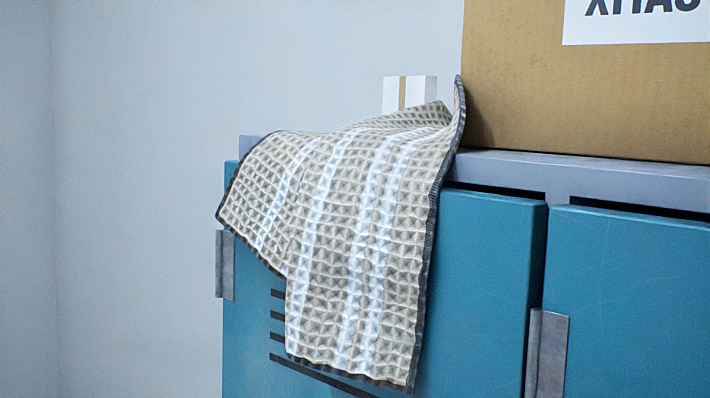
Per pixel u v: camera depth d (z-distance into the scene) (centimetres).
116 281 165.7
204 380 143.3
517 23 48.8
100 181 167.4
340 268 46.6
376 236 45.5
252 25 124.3
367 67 106.5
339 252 46.4
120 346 166.8
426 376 45.3
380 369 45.2
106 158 164.5
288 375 54.8
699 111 41.9
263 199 54.1
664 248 34.3
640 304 35.4
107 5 158.8
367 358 45.6
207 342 141.5
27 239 182.2
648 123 43.8
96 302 173.5
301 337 47.0
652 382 35.2
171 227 147.5
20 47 175.2
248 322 57.8
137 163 155.0
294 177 52.0
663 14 42.7
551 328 38.7
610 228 36.1
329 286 47.0
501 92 50.0
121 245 162.7
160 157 148.4
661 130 43.4
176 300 148.3
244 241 55.3
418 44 99.5
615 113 45.0
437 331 44.4
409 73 101.0
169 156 146.0
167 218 148.3
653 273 34.8
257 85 124.6
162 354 153.9
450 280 43.4
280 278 52.6
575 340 37.9
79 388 183.9
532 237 39.4
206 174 137.4
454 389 43.8
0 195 175.9
